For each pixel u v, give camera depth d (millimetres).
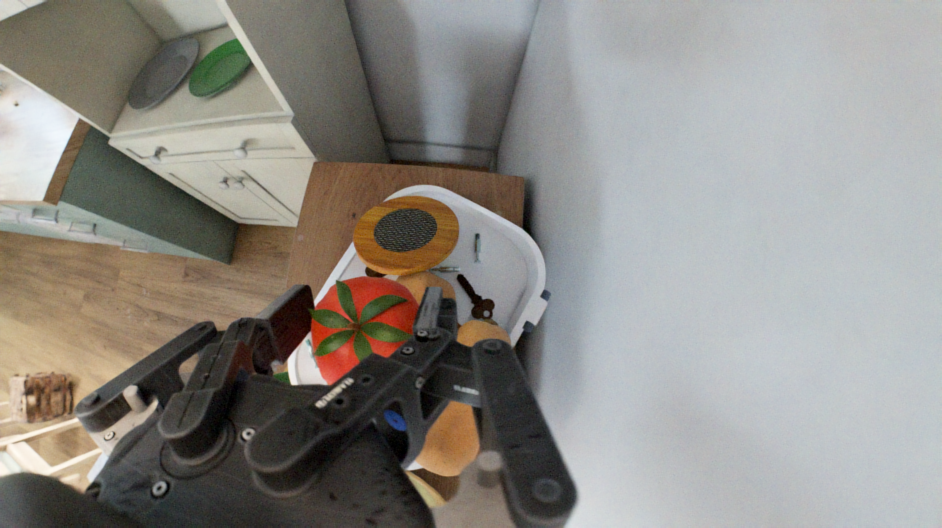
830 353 62
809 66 65
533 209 557
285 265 1261
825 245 68
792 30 68
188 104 495
